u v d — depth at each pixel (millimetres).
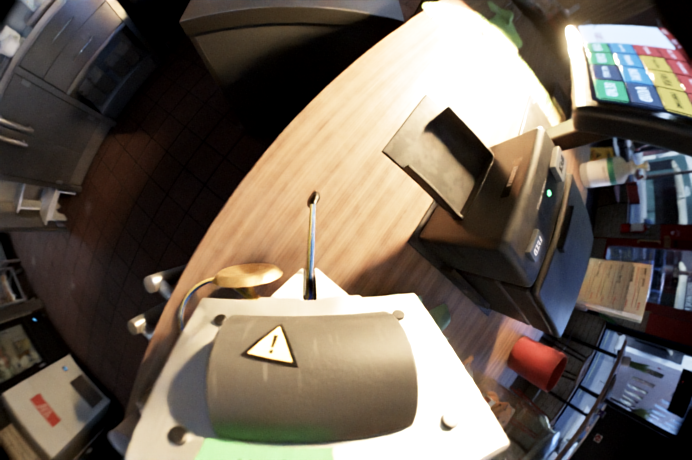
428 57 241
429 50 241
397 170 236
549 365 194
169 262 1014
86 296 887
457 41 250
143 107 935
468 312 258
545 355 213
